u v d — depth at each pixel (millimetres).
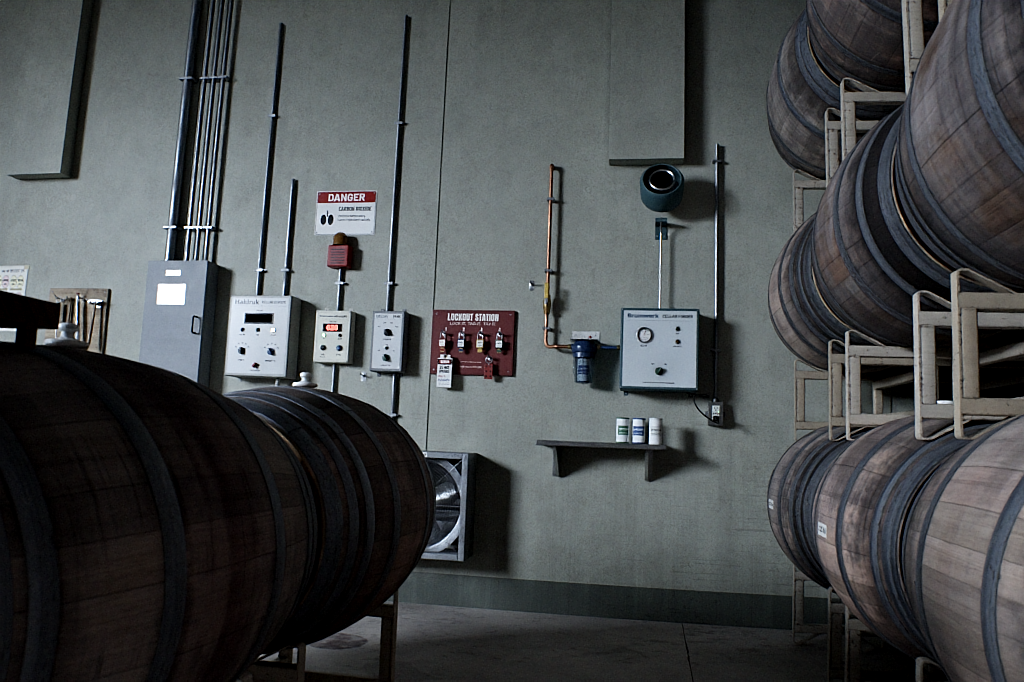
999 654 1161
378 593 2104
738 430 3989
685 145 4213
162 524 1089
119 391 1183
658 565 3971
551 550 4067
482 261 4317
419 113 4486
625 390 4048
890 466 2021
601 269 4205
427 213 4404
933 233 1727
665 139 4133
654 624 3871
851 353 2710
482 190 4368
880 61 2576
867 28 2449
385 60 4563
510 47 4446
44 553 907
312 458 1823
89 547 967
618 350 4138
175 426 1230
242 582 1266
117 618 993
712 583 3918
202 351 4418
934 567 1414
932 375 1975
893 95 2794
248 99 4679
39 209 4830
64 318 4684
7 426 950
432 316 4307
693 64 4261
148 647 1051
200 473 1217
